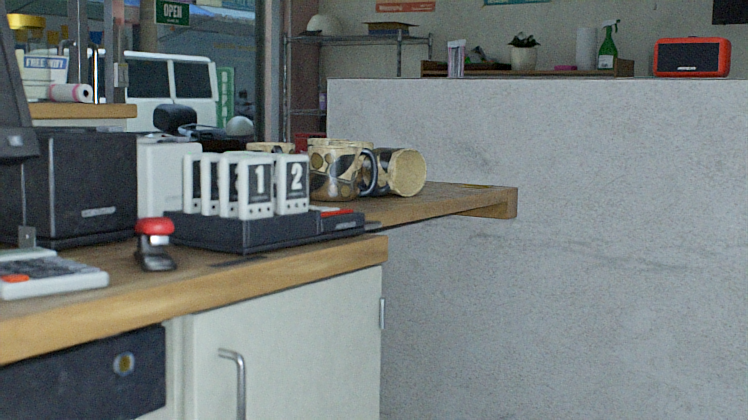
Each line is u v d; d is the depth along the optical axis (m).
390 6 5.696
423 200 1.806
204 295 1.002
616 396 2.054
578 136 2.047
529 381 2.162
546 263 2.113
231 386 1.068
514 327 2.170
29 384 0.837
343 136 2.375
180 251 1.158
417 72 5.641
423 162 1.882
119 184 1.200
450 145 2.215
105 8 4.610
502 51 5.337
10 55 1.046
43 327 0.823
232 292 1.041
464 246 2.220
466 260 2.220
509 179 2.143
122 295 0.902
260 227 1.138
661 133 1.951
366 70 5.831
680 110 1.926
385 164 1.842
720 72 1.895
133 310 0.914
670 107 1.937
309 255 1.164
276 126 5.806
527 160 2.115
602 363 2.065
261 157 1.149
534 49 5.043
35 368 0.841
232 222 1.126
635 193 1.992
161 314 0.948
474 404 2.244
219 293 1.023
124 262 1.074
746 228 1.879
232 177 1.153
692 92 1.911
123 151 1.201
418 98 2.250
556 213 2.090
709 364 1.942
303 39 5.801
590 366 2.080
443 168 2.231
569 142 2.059
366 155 1.902
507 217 2.091
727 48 1.895
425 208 1.754
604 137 2.016
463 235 2.219
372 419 1.348
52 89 1.562
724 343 1.922
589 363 2.081
